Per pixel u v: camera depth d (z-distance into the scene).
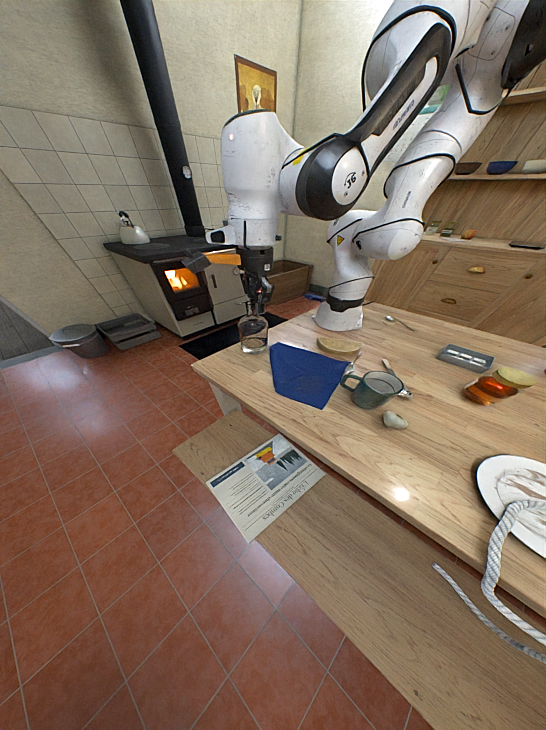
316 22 1.364
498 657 0.386
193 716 0.542
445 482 0.356
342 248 0.551
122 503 0.904
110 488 0.948
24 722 0.533
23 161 1.054
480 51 0.310
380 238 0.457
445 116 0.374
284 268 2.804
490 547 0.280
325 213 0.315
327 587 0.450
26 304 1.408
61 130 1.069
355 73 1.401
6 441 1.113
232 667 0.598
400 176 0.425
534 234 1.368
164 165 1.408
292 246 2.551
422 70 0.245
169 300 1.455
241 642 0.631
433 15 0.236
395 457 0.388
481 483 0.340
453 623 0.415
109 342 1.830
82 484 0.959
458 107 0.363
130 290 1.768
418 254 1.518
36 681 0.577
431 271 1.530
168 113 1.154
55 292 1.466
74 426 1.188
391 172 0.433
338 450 0.397
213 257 0.379
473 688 0.361
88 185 1.245
